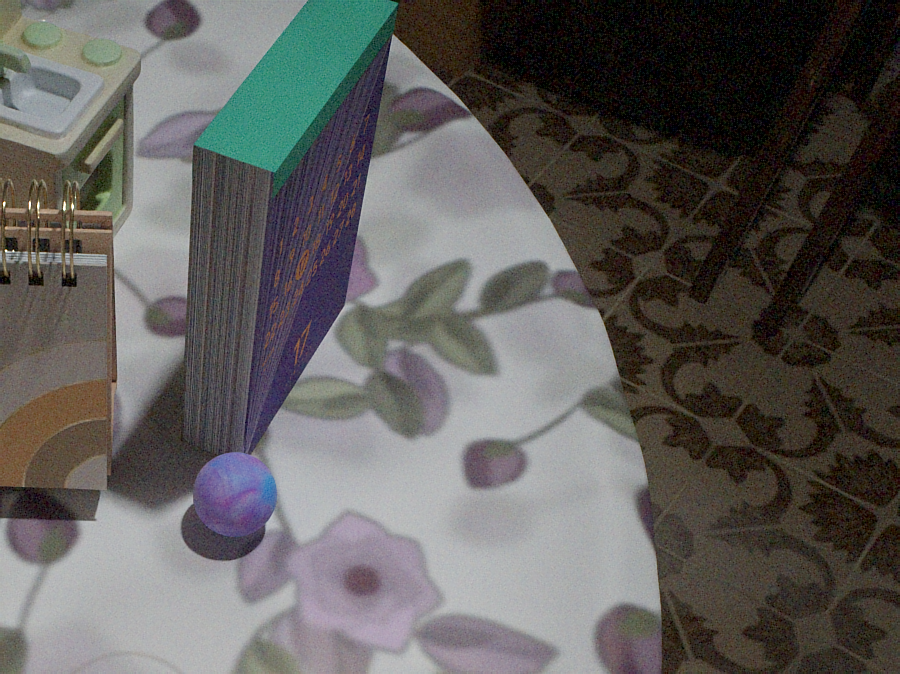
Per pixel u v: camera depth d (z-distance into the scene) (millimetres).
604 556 565
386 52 543
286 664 551
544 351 634
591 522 576
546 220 687
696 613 1456
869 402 1619
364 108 547
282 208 499
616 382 627
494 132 1894
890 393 1627
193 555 581
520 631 557
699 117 1910
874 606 1460
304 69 505
